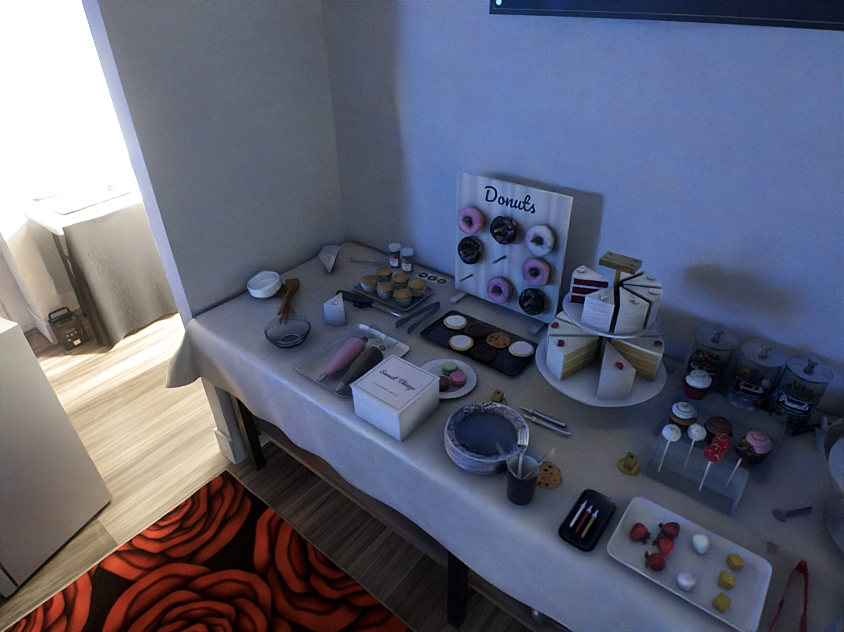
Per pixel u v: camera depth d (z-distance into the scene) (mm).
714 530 1030
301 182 1946
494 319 1682
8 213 2548
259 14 1591
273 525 1913
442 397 1363
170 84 1456
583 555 997
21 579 1716
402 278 1820
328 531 1900
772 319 1288
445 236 1869
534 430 1273
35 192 2860
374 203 2027
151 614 1645
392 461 1253
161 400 2512
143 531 1897
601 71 1286
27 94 2677
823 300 1195
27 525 1703
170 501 2020
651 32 1178
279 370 1492
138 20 1335
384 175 1925
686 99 1194
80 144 2959
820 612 885
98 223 2597
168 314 3077
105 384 2620
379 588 1717
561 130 1421
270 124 1757
